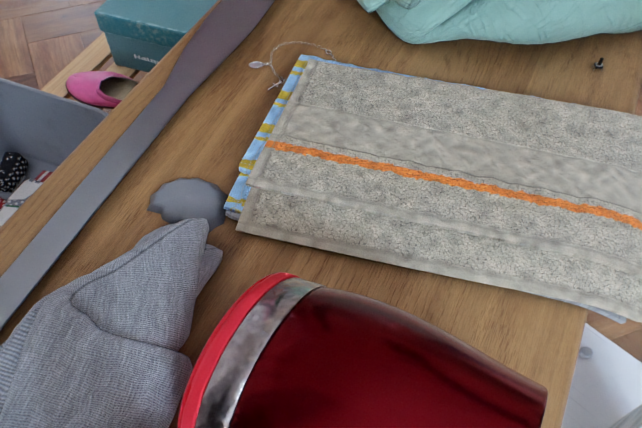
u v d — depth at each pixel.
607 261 0.410
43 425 0.316
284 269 0.430
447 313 0.411
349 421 0.255
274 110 0.502
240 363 0.273
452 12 0.536
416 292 0.420
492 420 0.257
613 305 0.408
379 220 0.437
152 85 0.542
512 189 0.445
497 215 0.431
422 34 0.552
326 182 0.447
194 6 1.058
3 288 0.415
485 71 0.556
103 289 0.377
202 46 0.568
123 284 0.382
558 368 0.388
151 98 0.532
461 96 0.501
